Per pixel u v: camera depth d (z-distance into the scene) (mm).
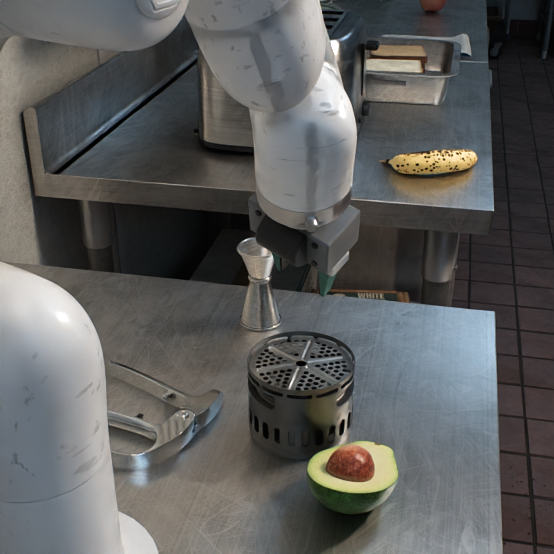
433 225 1212
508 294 2812
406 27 2297
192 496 698
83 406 429
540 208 3461
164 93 1702
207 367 867
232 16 487
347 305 983
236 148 1373
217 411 798
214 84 1336
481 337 922
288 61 519
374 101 1657
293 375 731
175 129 1497
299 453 736
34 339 400
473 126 1523
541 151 4083
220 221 2192
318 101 590
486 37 2191
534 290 2838
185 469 728
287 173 607
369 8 2542
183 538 657
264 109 550
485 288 2848
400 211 1212
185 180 1278
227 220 2193
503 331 2602
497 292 2824
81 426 433
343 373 735
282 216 653
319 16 535
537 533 1851
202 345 904
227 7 482
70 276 1042
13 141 1251
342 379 727
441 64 1866
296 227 659
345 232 686
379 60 1718
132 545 539
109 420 770
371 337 921
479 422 789
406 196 1227
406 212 1211
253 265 897
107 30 394
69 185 1301
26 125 1266
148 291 1009
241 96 542
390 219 1221
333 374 759
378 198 1220
